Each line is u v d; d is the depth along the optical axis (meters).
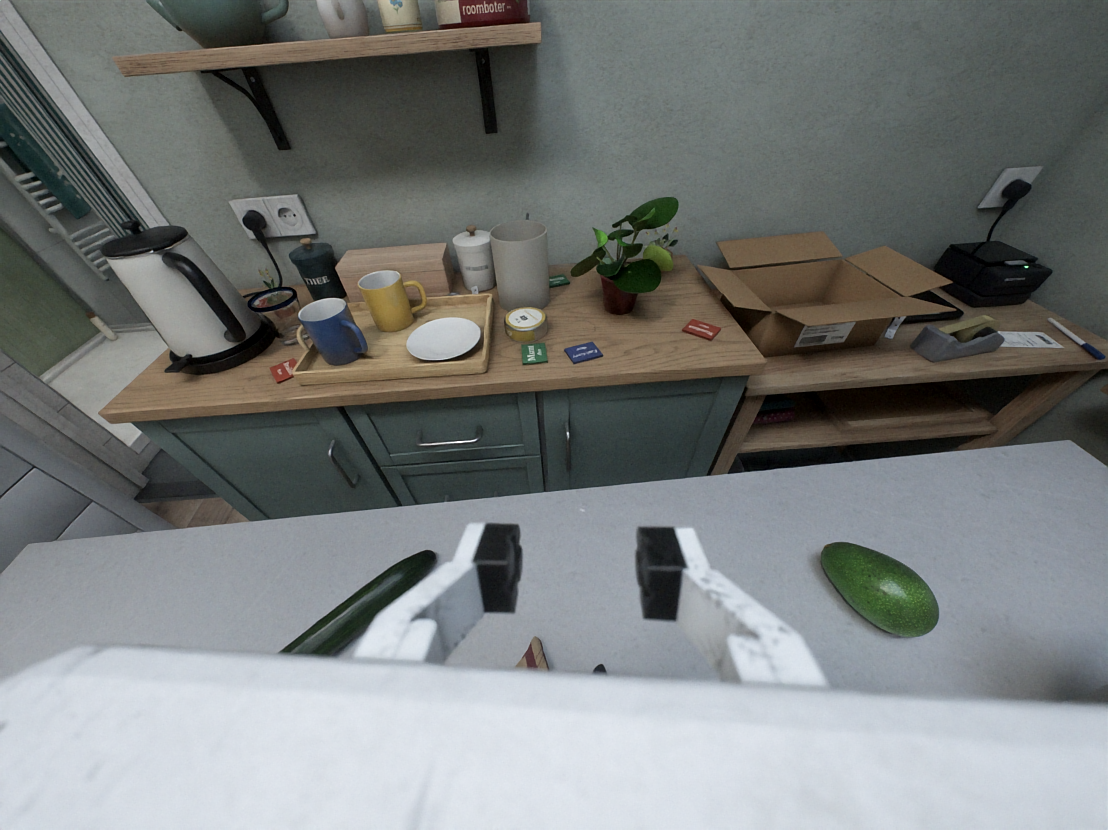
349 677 0.061
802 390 0.765
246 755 0.052
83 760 0.052
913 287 0.754
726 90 0.740
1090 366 0.758
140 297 0.630
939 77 0.743
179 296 0.640
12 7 0.615
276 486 0.876
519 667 0.382
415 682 0.060
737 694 0.056
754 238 0.912
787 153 0.821
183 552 0.505
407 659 0.071
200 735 0.054
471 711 0.055
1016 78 0.750
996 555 0.443
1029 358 0.766
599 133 0.779
